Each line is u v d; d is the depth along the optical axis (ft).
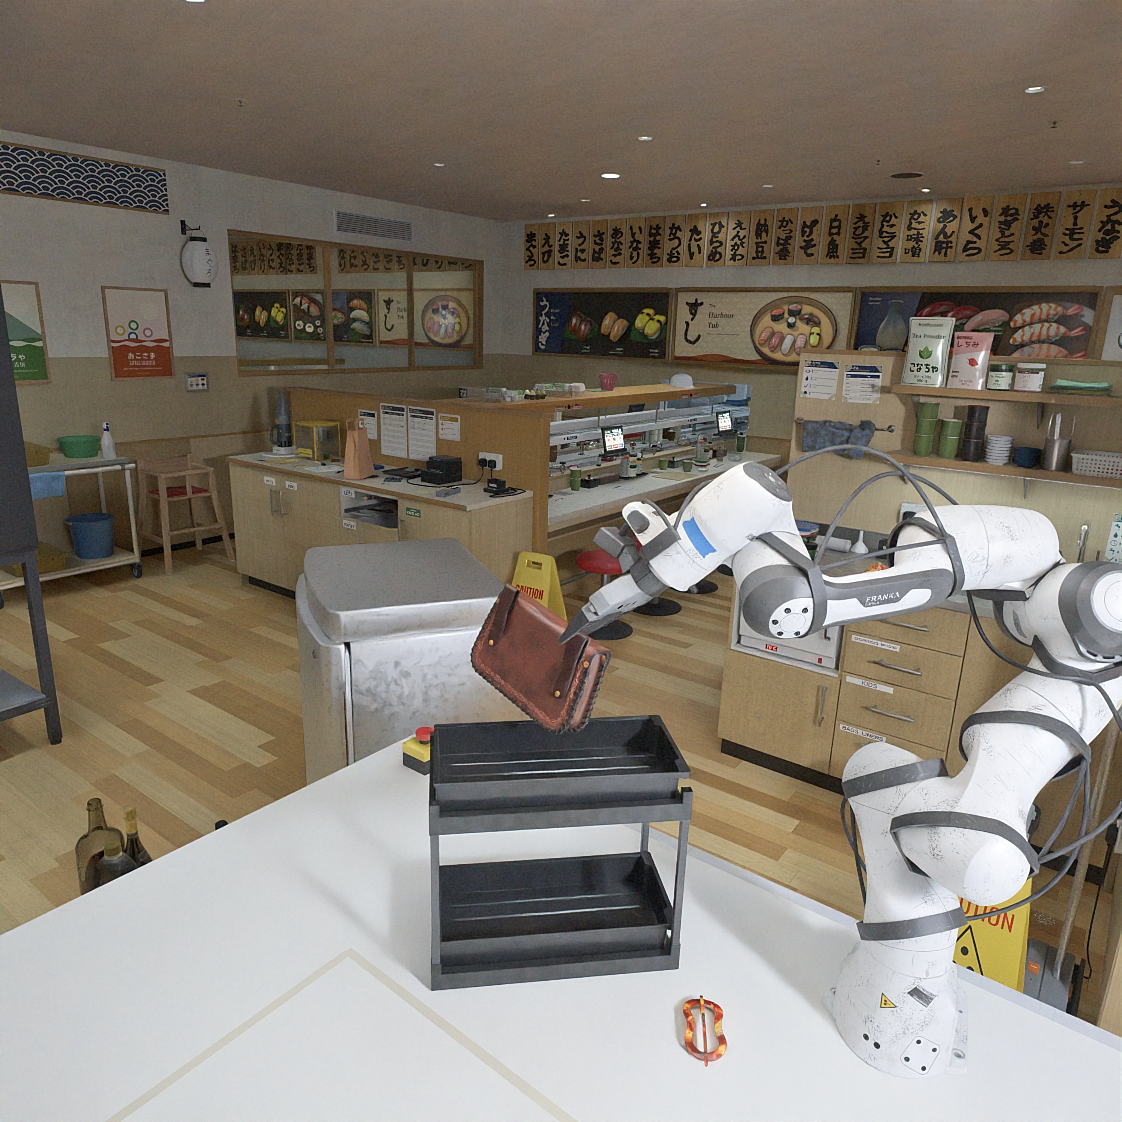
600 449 21.146
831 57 10.480
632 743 4.242
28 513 10.353
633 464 19.273
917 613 9.401
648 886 4.366
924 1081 3.382
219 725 11.877
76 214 17.489
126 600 16.944
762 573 3.154
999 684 9.023
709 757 11.411
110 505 19.122
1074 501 9.663
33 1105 3.161
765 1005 3.740
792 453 11.605
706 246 23.837
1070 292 18.777
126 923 4.120
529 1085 3.308
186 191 19.261
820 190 20.080
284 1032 3.519
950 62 10.528
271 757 11.054
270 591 17.783
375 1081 3.305
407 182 20.782
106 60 11.543
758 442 24.008
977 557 3.289
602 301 26.247
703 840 9.542
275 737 11.586
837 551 10.962
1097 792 6.836
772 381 23.451
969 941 6.255
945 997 3.393
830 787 10.646
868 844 3.421
